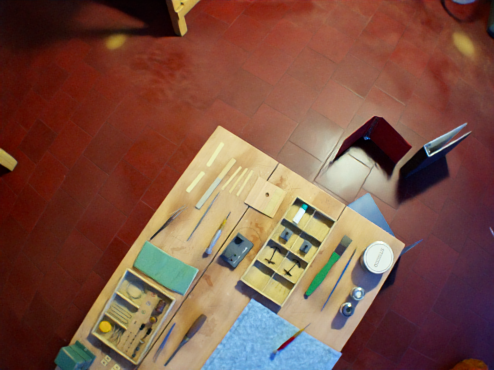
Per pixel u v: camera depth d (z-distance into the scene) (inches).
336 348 34.90
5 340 62.53
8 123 75.39
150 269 36.83
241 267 37.09
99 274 66.98
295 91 75.65
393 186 70.58
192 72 77.06
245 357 34.69
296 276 36.65
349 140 66.88
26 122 75.23
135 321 35.41
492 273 65.60
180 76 76.87
